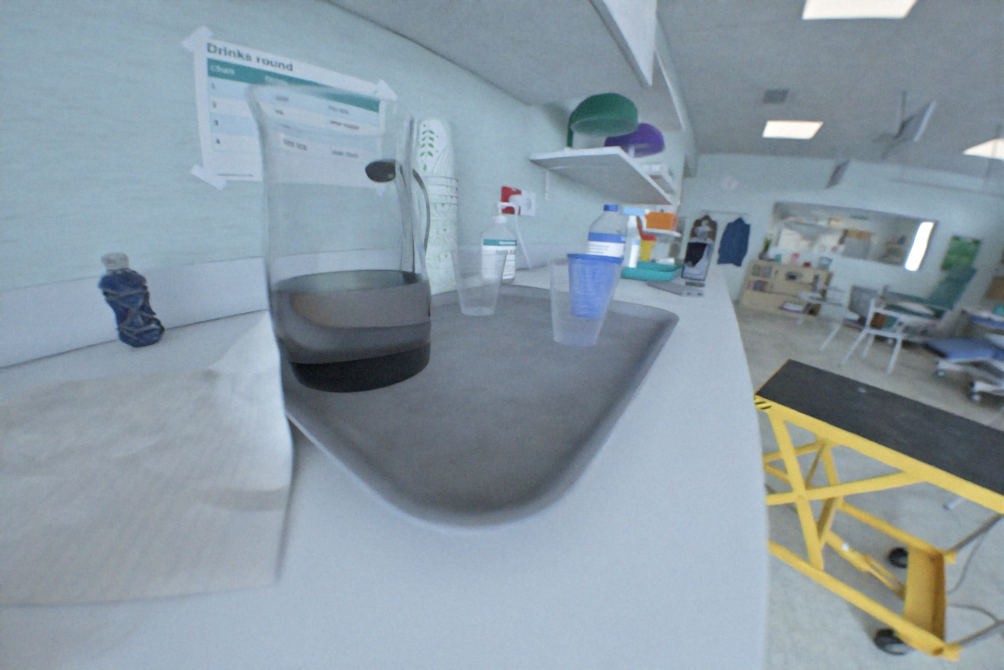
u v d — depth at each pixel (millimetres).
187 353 247
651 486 133
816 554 586
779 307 4343
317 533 101
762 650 61
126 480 103
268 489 116
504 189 777
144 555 74
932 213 2711
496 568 94
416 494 119
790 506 780
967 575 500
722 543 100
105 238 240
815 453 1207
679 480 136
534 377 235
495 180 752
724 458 150
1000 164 1757
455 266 537
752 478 134
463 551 100
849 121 2140
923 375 2061
